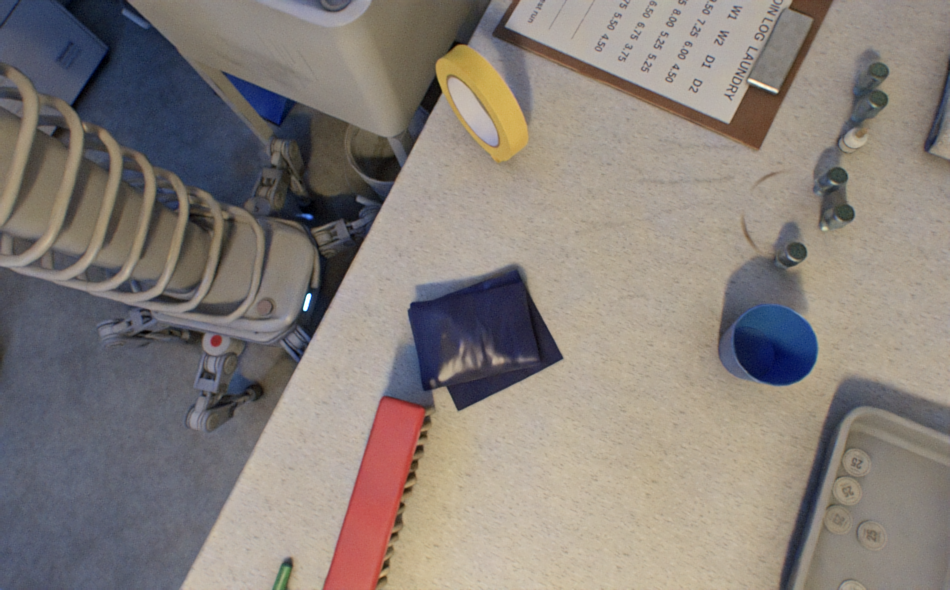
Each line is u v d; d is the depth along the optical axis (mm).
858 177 537
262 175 1311
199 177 1603
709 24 580
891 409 488
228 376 1241
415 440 445
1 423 1481
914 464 473
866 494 471
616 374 512
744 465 487
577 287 533
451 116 583
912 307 506
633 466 493
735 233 533
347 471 510
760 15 578
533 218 551
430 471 505
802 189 538
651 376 509
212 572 499
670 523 480
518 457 502
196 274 1174
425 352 506
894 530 463
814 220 531
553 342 520
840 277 517
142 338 1310
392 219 562
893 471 473
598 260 537
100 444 1449
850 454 477
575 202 552
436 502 498
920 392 489
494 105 465
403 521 497
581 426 504
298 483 511
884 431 476
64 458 1448
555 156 565
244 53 905
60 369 1503
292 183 1421
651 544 478
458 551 488
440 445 509
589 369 515
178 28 932
